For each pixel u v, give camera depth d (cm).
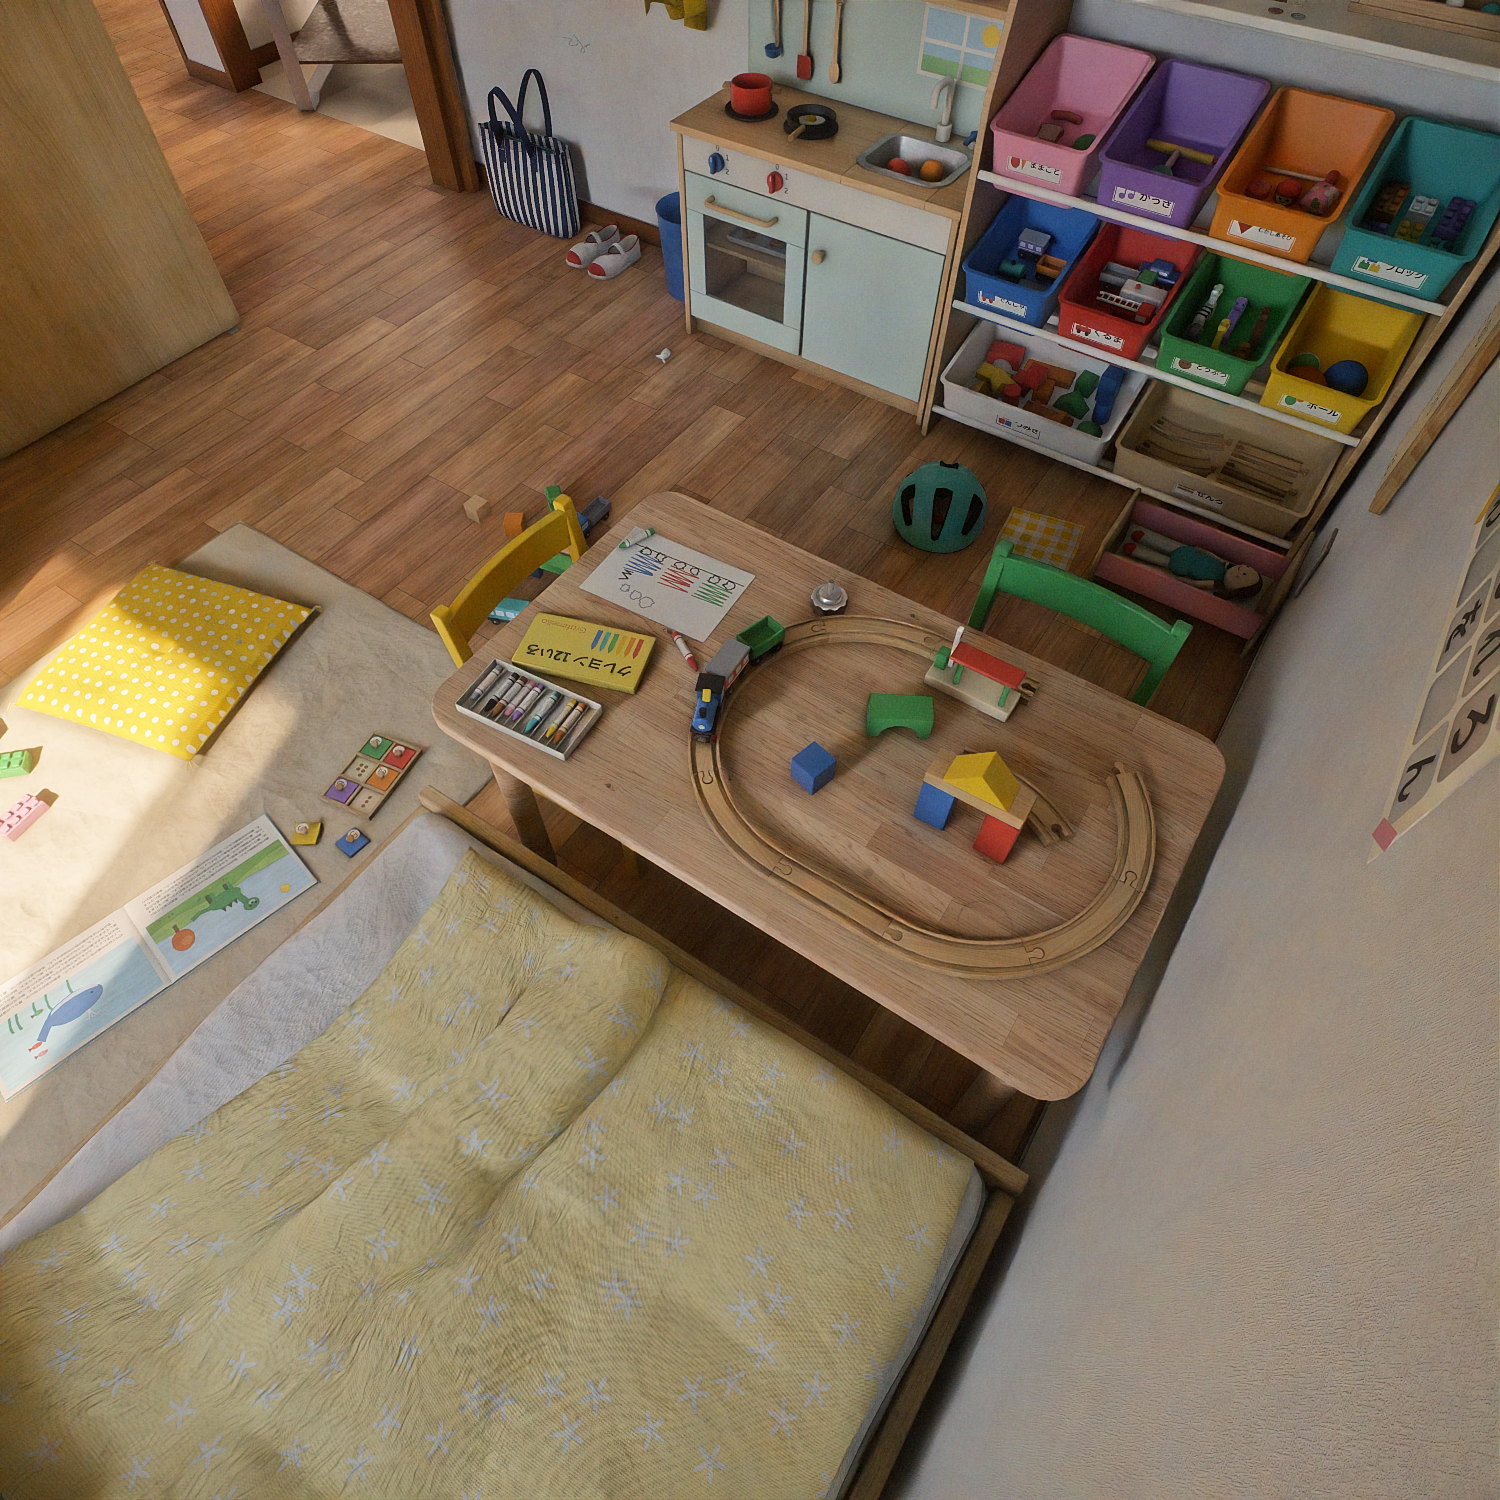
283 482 227.7
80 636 191.6
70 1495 87.4
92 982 155.1
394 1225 95.8
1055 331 208.5
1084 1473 54.1
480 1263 97.2
